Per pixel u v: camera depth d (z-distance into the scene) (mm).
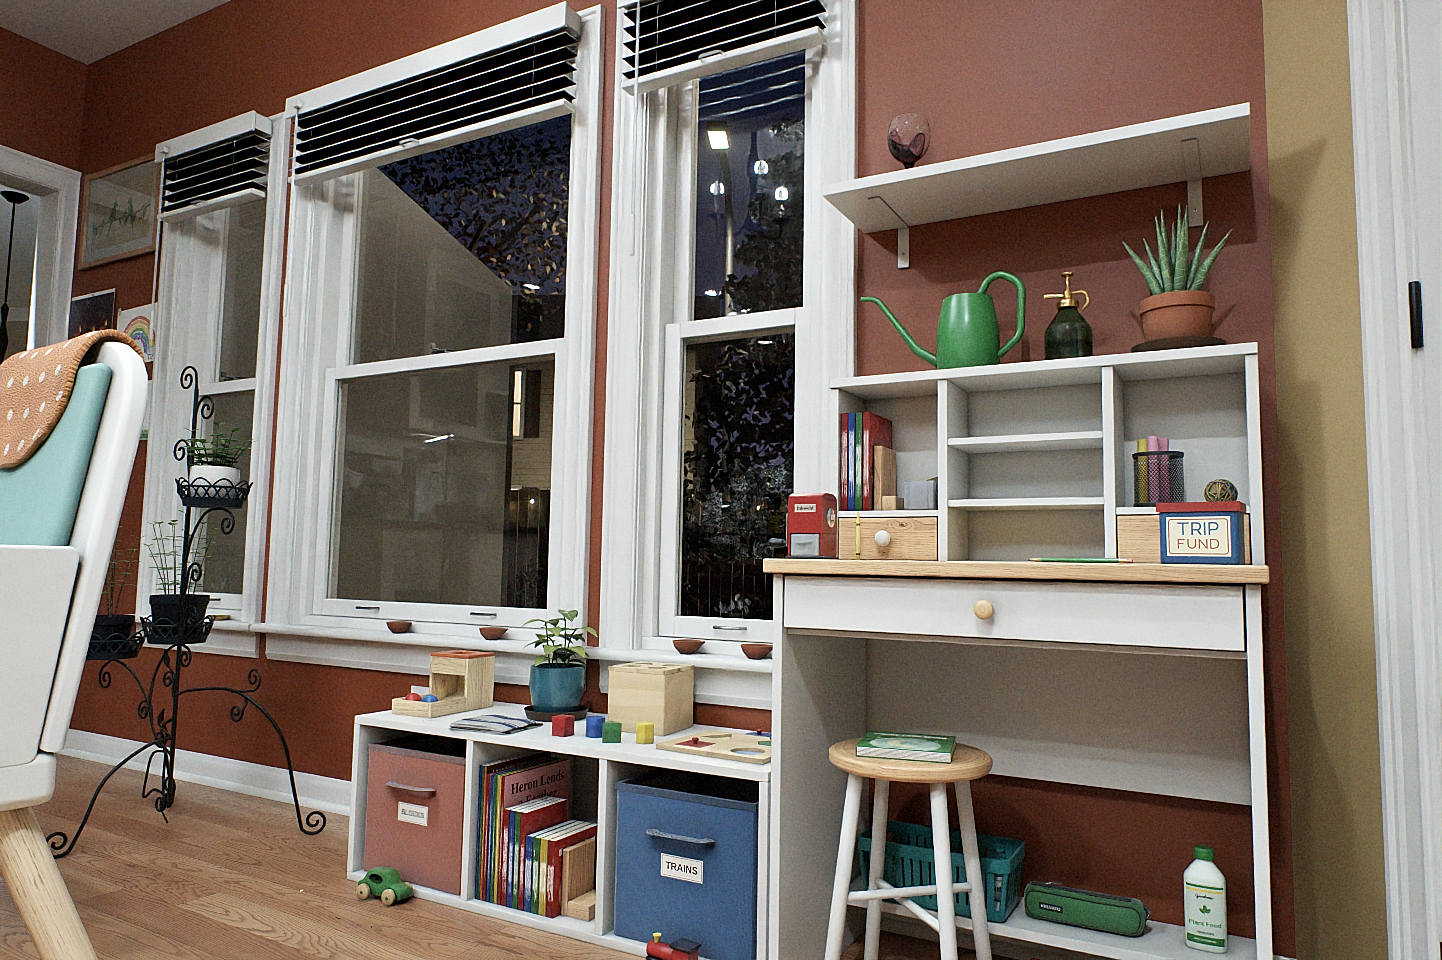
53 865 858
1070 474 1787
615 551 2314
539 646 2353
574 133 2495
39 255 3736
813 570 1546
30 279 6818
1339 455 1460
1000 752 1790
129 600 3340
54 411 939
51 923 841
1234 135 1578
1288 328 1623
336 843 2410
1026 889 1668
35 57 3645
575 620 2353
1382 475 1320
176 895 2020
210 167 3244
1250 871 1622
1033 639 1389
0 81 3539
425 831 2059
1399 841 1272
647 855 1780
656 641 2280
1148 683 1676
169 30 3532
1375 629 1324
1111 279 1816
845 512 1841
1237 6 1749
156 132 3515
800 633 1593
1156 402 1724
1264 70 1718
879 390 1889
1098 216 1838
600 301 2421
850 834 1534
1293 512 1601
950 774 1456
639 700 2014
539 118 2511
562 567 2390
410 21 2872
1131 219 1808
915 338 1999
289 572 2914
